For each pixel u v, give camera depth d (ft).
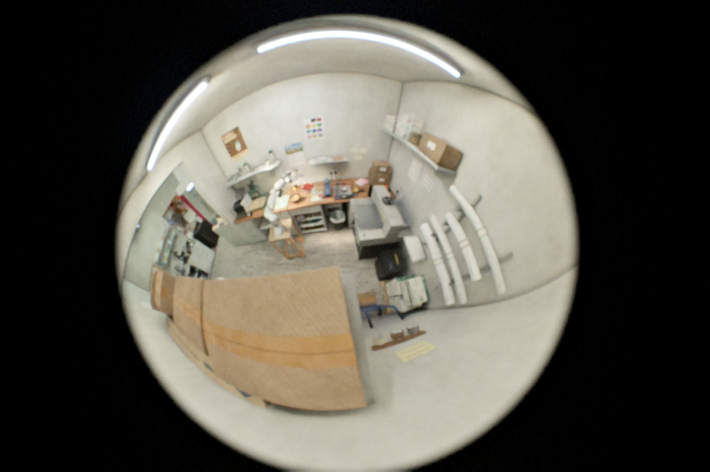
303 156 5.252
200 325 0.347
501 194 1.003
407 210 5.524
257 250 8.066
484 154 1.016
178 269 3.068
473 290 2.111
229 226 5.898
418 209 4.624
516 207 0.668
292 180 5.042
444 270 3.092
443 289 2.984
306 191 6.483
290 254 7.976
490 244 1.419
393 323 3.943
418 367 0.934
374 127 4.177
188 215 8.564
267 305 0.445
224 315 0.382
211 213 7.985
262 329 0.390
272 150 4.376
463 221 2.442
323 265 7.676
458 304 2.640
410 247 4.697
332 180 7.085
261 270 7.370
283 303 0.456
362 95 2.532
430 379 0.590
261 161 4.696
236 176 4.423
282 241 8.432
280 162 5.193
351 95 2.533
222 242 8.379
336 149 5.259
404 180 5.130
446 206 3.018
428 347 1.362
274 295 0.469
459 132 1.348
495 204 1.257
